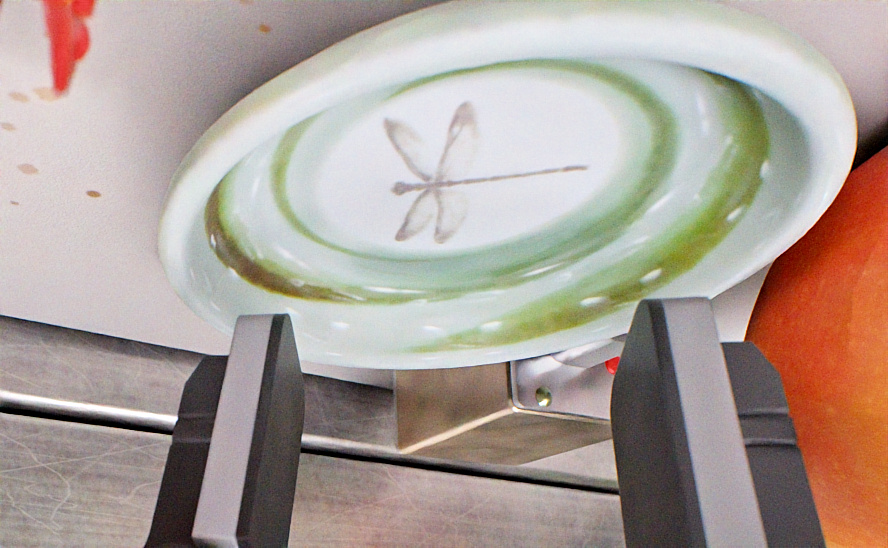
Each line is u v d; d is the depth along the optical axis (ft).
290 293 0.488
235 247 0.433
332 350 0.521
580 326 0.485
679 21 0.237
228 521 0.282
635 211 0.416
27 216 0.487
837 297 0.358
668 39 0.240
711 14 0.239
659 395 0.277
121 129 0.402
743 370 0.285
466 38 0.243
